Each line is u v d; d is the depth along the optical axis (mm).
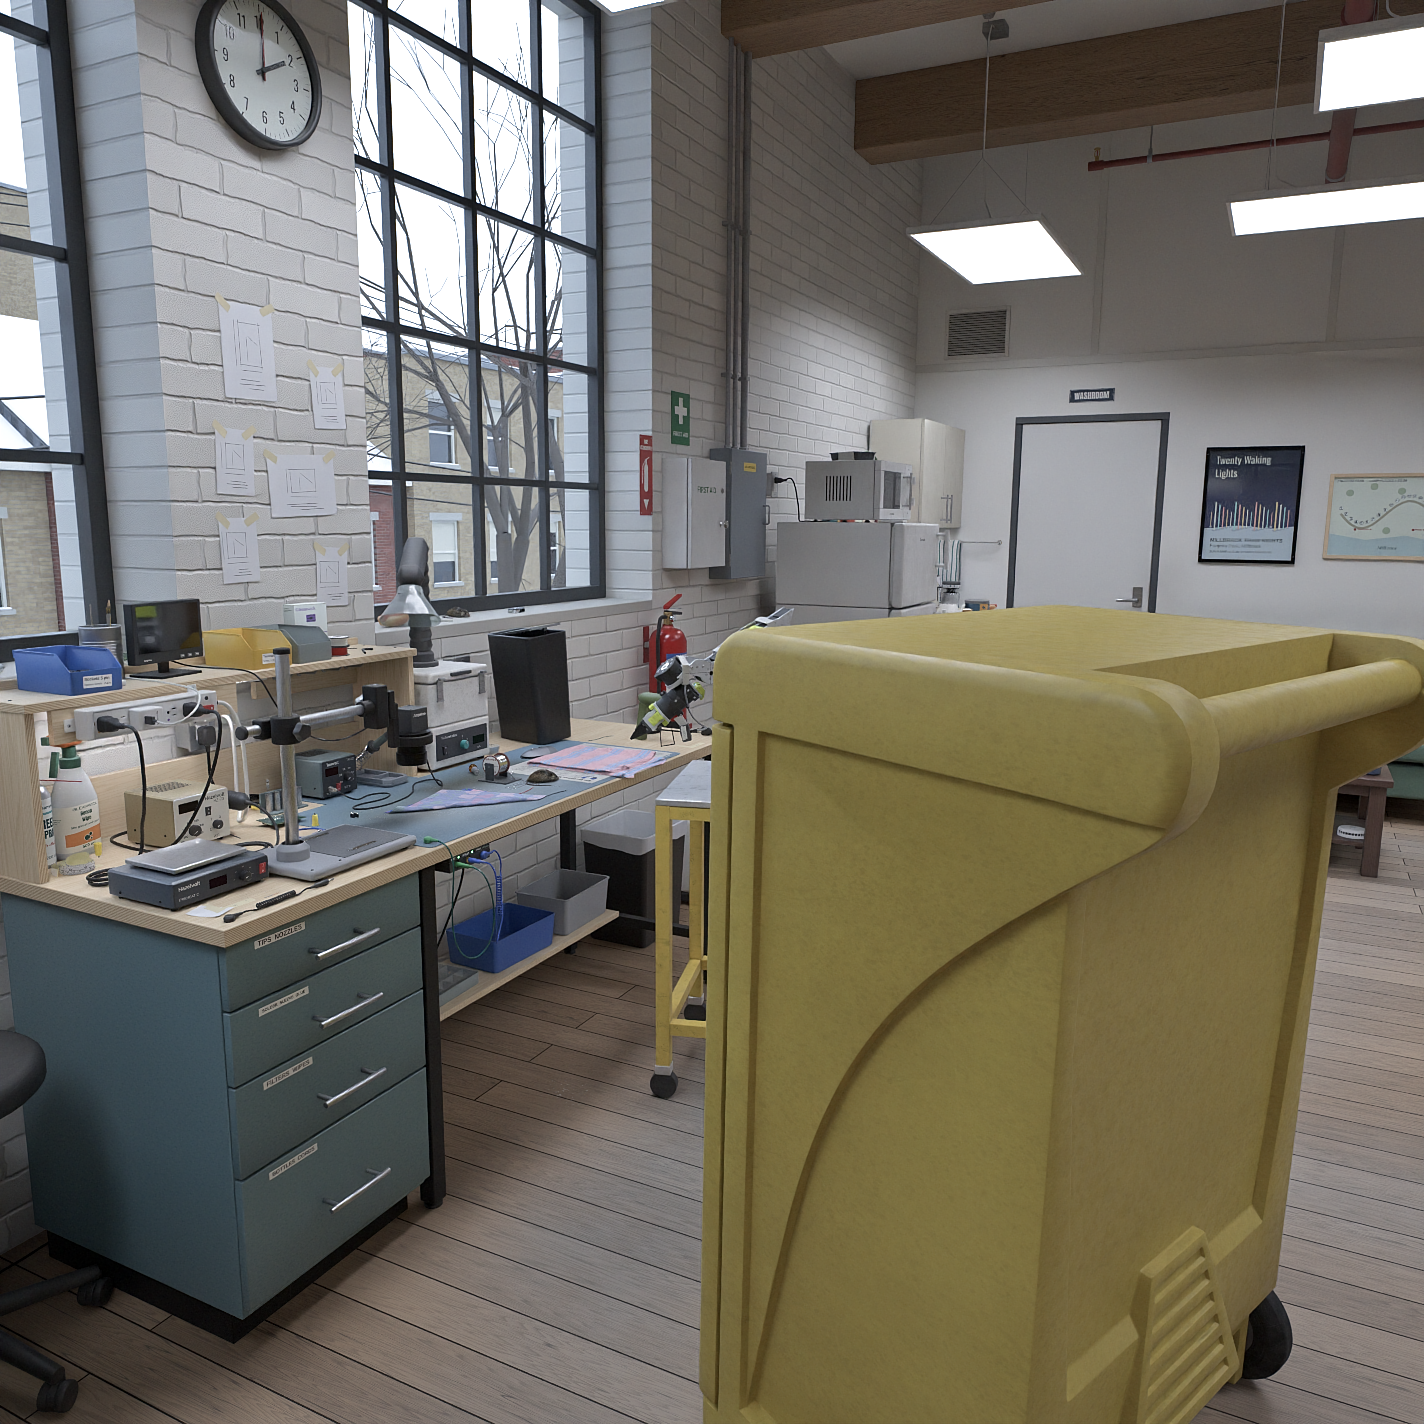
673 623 4504
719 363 4677
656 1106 2812
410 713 2379
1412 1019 3337
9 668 2261
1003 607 7044
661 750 3222
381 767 2917
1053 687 1167
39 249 2353
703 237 4466
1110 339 6538
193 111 2405
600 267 4205
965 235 5168
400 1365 1947
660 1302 2108
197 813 2234
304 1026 2003
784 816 1513
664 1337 2018
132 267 2380
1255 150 6074
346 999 2092
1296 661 1576
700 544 4378
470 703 3017
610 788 2826
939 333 6976
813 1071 1523
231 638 2425
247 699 2658
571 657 3870
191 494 2477
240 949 1862
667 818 2721
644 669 4326
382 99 3190
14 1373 1923
